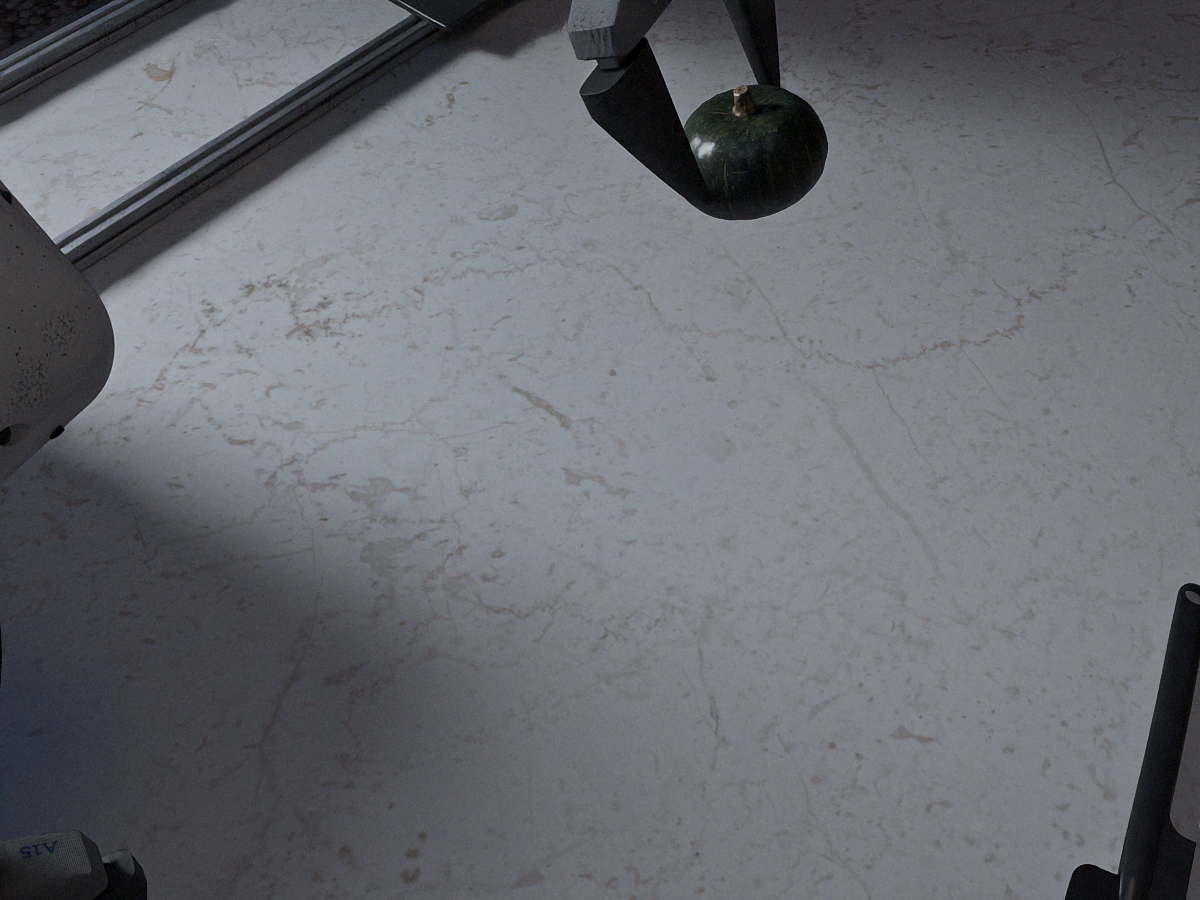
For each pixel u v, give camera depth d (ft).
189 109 3.005
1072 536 2.322
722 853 1.943
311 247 2.731
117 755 2.013
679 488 2.364
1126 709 2.111
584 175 2.900
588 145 2.966
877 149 2.986
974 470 2.409
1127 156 2.994
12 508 2.295
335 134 2.964
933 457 2.426
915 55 3.217
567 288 2.677
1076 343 2.619
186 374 2.501
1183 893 1.899
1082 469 2.418
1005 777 2.031
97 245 2.673
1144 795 1.993
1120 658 2.170
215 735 2.038
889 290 2.699
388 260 2.713
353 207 2.812
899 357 2.582
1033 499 2.371
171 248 2.717
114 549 2.248
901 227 2.822
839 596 2.230
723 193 1.783
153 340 2.554
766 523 2.321
